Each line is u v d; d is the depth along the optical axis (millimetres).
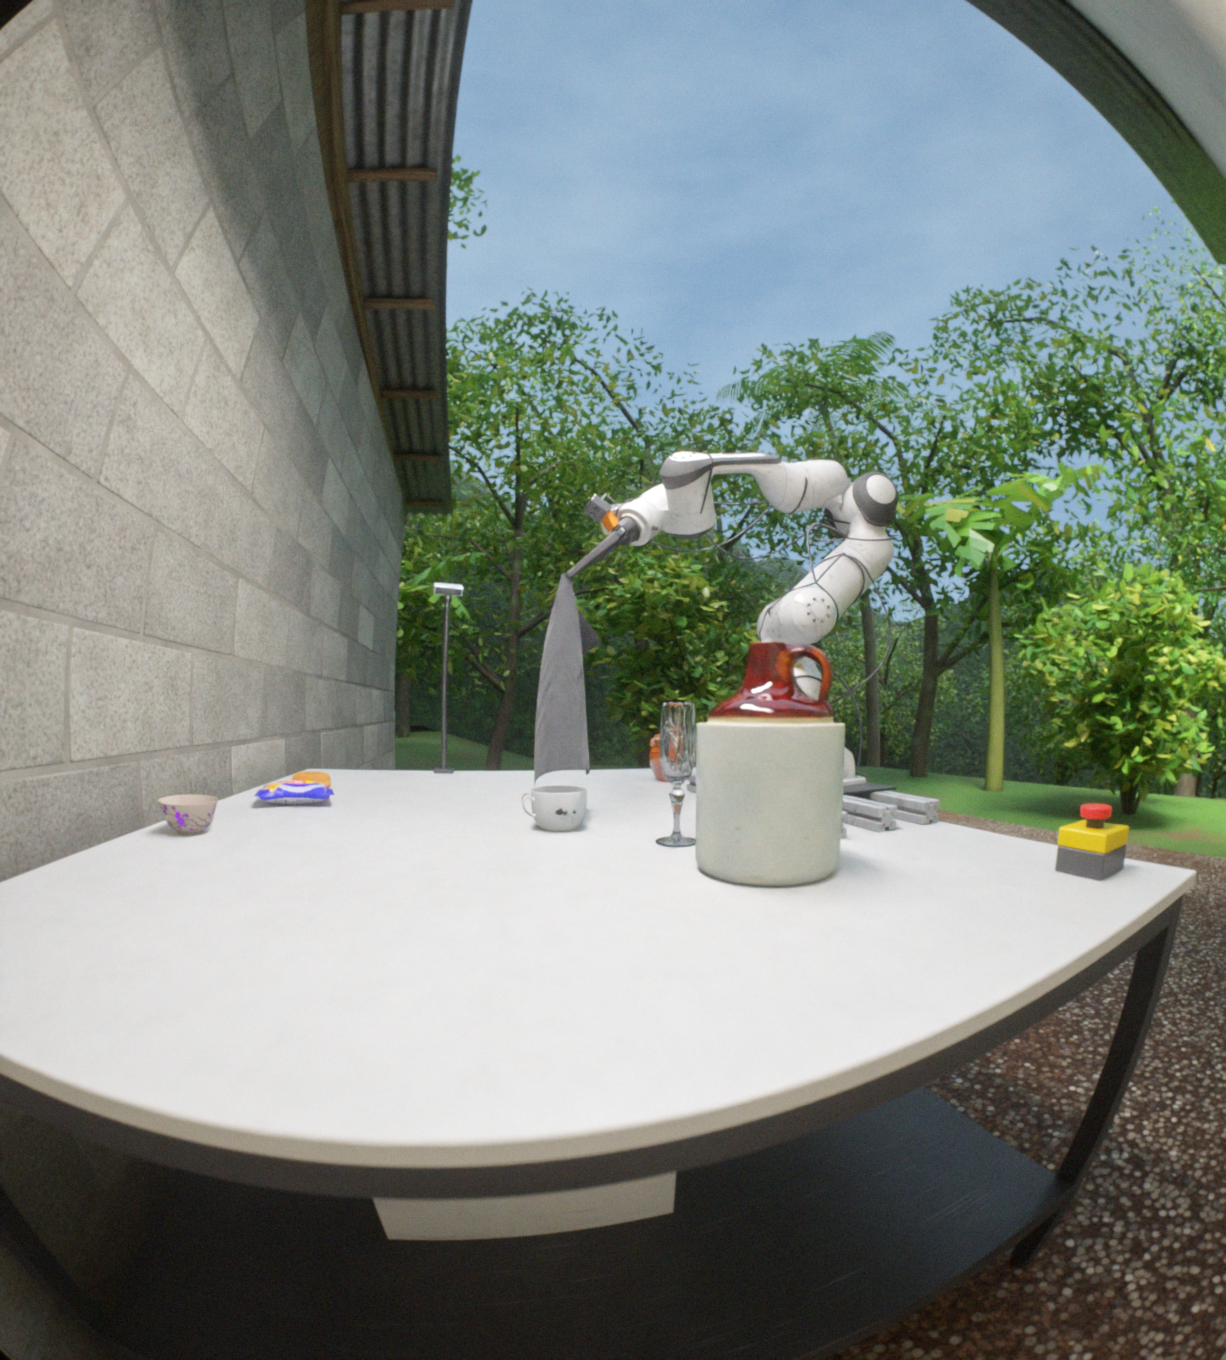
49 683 447
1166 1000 939
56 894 314
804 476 1065
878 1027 270
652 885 578
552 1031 285
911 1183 489
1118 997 1061
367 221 1403
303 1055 222
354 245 1468
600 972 367
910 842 716
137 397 551
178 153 361
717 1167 589
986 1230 357
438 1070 234
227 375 834
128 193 314
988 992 284
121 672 627
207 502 871
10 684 368
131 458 578
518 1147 187
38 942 226
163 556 731
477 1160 182
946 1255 340
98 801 551
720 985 345
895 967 346
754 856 559
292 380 1205
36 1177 168
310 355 1293
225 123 421
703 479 1027
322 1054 228
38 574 408
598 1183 206
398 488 3250
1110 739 3101
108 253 345
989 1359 210
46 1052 131
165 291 521
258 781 1224
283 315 1024
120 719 624
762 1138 231
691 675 5798
